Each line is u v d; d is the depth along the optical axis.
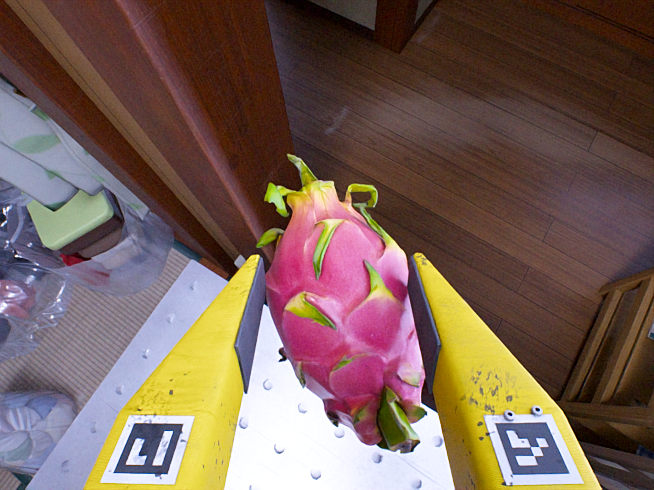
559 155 1.502
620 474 0.881
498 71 1.632
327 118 1.591
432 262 1.392
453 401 0.117
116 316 1.375
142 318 1.369
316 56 1.689
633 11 1.542
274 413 0.482
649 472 0.820
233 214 0.635
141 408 0.111
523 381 0.116
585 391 1.160
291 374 0.495
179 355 0.128
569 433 0.102
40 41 0.470
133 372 0.503
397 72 1.648
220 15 0.348
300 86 1.644
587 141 1.516
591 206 1.434
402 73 1.645
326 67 1.669
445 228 1.429
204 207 0.737
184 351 0.129
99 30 0.316
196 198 0.706
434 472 0.455
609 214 1.422
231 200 0.560
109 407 0.491
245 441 0.473
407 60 1.665
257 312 0.167
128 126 0.579
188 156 0.491
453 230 1.425
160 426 0.106
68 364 1.330
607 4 1.575
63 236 1.033
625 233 1.397
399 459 0.461
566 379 1.256
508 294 1.347
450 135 1.546
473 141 1.534
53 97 0.522
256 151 0.536
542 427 0.103
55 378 1.317
